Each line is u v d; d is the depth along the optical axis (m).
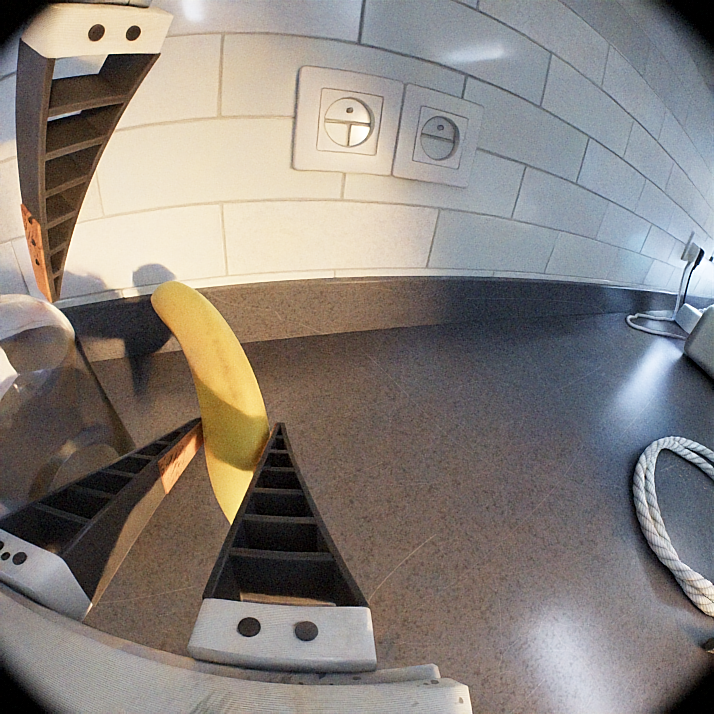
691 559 0.131
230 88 0.157
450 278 0.322
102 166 0.155
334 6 0.134
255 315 0.274
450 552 0.157
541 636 0.113
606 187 0.308
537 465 0.211
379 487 0.189
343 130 0.203
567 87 0.208
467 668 0.103
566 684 0.087
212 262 0.238
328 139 0.199
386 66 0.175
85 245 0.184
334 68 0.165
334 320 0.307
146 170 0.172
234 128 0.177
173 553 0.135
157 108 0.147
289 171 0.212
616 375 0.325
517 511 0.180
